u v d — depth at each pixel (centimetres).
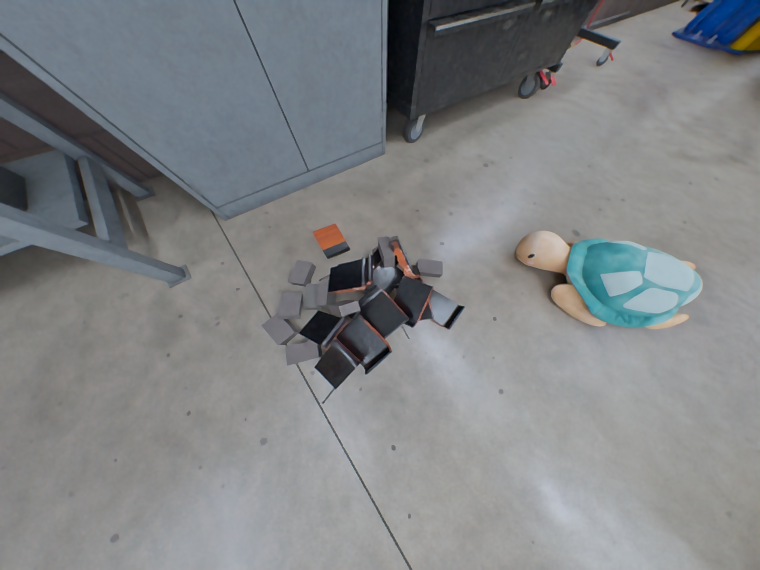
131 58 39.8
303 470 49.0
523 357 61.2
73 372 56.4
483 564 43.4
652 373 60.3
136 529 44.2
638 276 53.0
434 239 78.4
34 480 47.0
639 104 124.7
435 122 111.0
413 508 46.8
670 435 54.0
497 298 68.9
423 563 43.3
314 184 89.0
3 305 63.5
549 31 88.9
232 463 49.2
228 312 64.5
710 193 93.3
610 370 60.3
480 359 60.7
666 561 44.3
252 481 48.0
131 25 37.1
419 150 100.6
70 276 68.1
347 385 56.9
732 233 83.7
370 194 87.4
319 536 44.5
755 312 69.3
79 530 43.9
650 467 51.1
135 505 45.8
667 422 55.2
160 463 48.9
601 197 90.4
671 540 45.7
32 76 55.7
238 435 51.5
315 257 73.7
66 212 53.9
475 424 53.8
